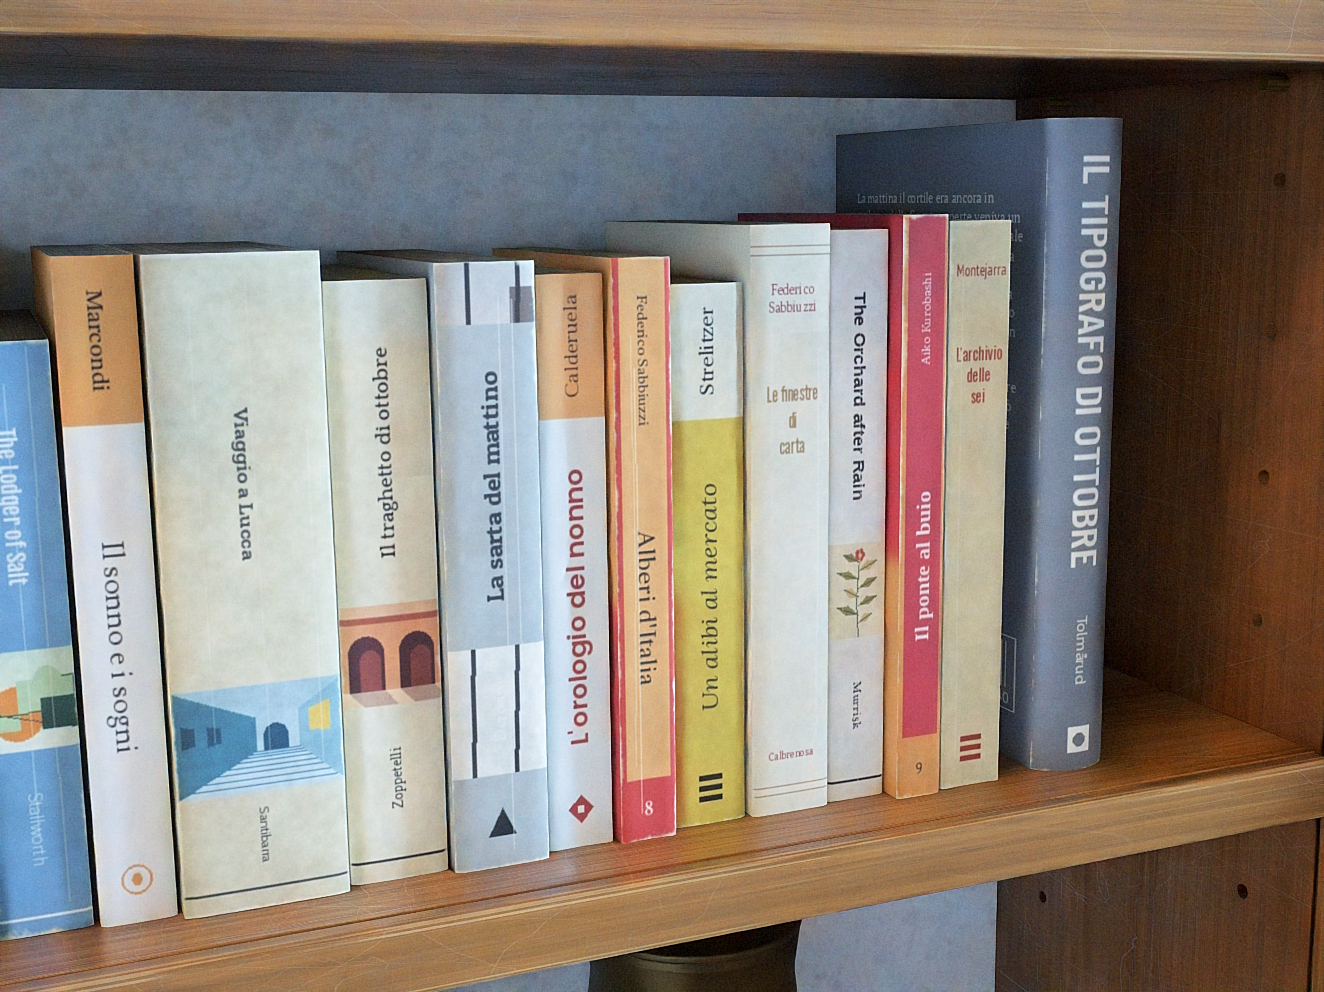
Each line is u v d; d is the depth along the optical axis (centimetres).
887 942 72.4
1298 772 54.0
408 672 45.0
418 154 59.1
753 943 55.3
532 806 46.6
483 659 45.4
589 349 45.6
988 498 51.1
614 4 41.0
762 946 55.4
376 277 44.4
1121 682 63.2
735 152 63.8
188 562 41.9
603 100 61.4
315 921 43.2
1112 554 64.8
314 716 43.8
